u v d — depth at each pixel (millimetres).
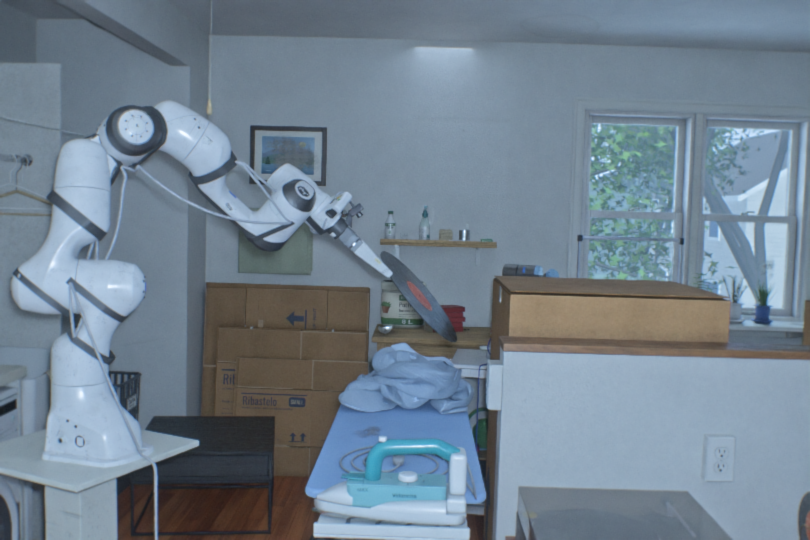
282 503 3862
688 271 4371
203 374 4379
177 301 4105
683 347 2044
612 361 2044
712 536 2070
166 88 4030
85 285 1562
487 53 4325
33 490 3134
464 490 1438
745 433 2049
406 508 1426
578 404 2054
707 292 2287
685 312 2166
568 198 4369
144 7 3335
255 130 4368
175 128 1690
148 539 3386
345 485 1462
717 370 2039
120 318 1607
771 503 2060
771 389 2039
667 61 4305
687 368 2041
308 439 4271
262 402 4293
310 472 4257
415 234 4402
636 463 2061
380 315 4438
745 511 2063
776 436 2047
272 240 1859
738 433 2049
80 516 1578
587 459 2063
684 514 2067
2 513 2336
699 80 4308
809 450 2048
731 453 2018
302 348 4326
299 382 4298
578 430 2058
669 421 2051
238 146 4391
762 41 4066
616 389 2049
